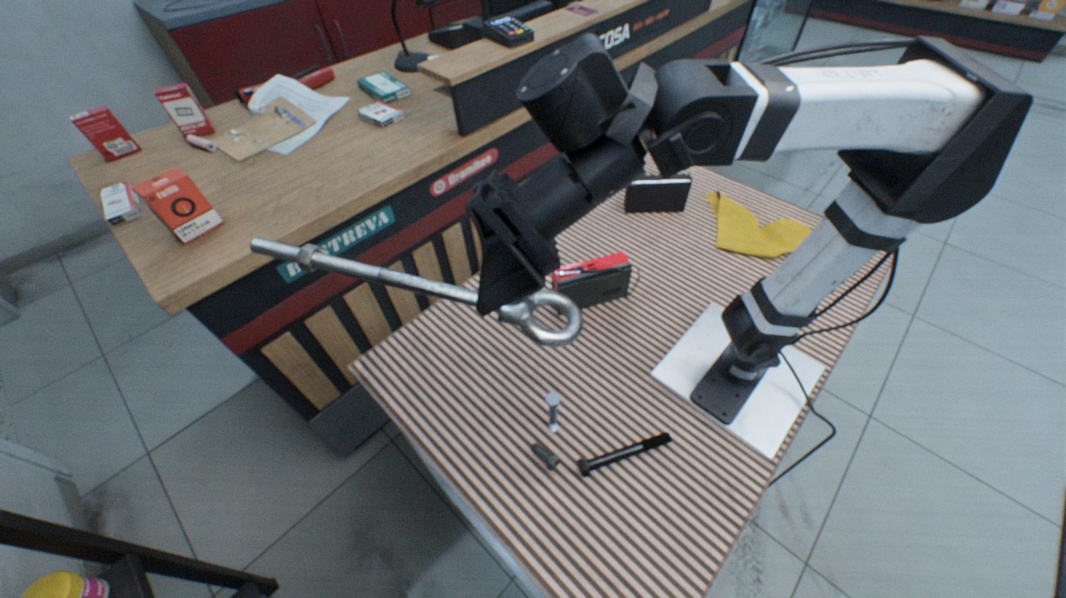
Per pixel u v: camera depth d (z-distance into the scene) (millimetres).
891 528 1257
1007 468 1360
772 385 656
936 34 3653
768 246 861
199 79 1897
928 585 1164
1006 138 327
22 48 1751
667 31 1445
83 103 1955
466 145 1019
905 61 370
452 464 600
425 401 664
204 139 1001
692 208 964
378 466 1410
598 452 606
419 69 944
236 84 2005
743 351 567
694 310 771
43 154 1943
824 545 1232
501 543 534
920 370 1599
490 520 551
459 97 945
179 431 1506
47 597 658
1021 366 1600
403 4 2387
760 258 854
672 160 324
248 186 901
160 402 1582
